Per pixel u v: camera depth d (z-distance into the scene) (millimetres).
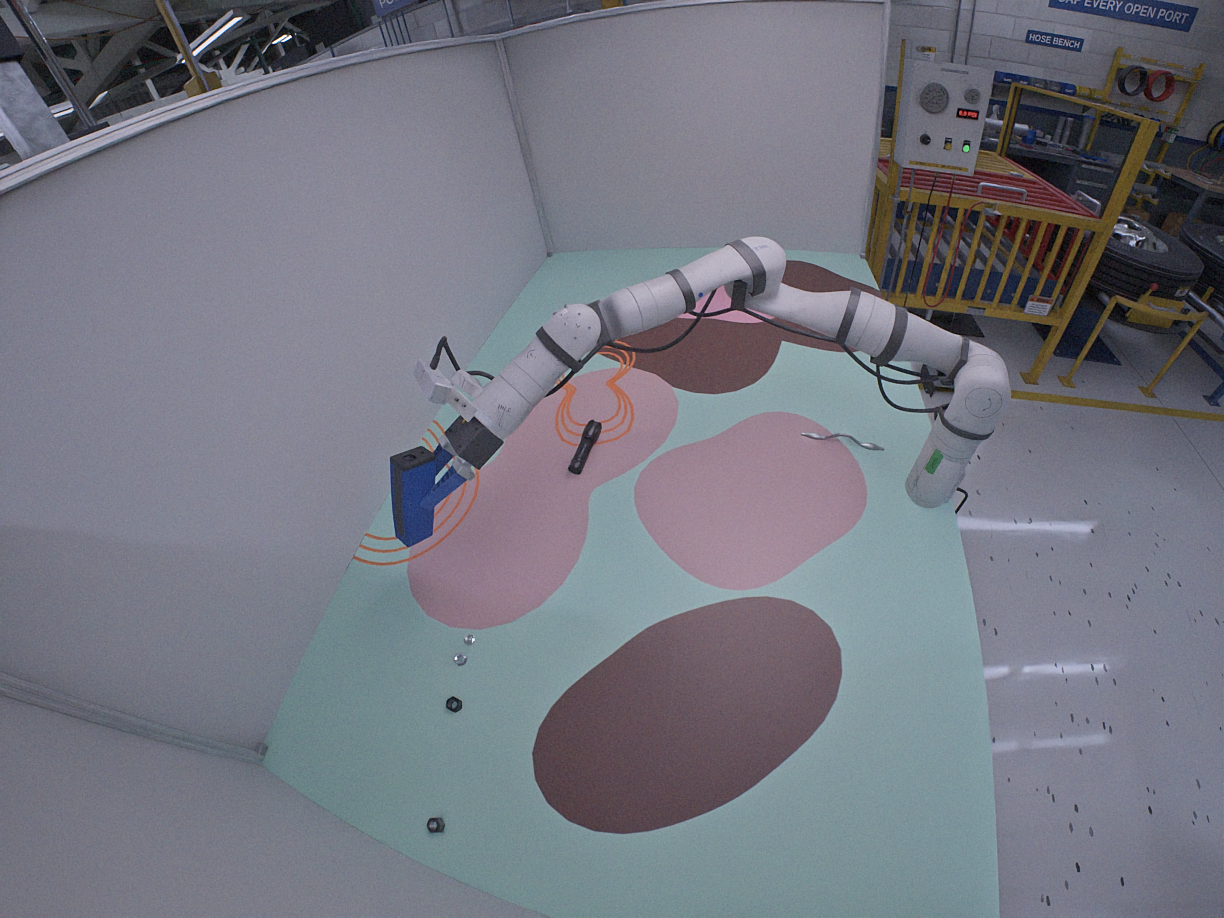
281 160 603
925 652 591
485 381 1244
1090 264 1409
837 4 875
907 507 775
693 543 813
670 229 1599
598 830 508
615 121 1325
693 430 1000
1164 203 2647
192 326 513
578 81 1236
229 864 254
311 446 779
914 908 353
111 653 386
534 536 875
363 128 766
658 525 851
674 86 1194
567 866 475
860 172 1244
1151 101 2131
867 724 542
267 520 680
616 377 1163
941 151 1276
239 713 579
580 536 860
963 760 465
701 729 591
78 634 347
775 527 805
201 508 550
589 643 713
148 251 423
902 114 1274
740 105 1193
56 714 291
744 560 772
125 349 415
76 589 352
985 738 475
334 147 709
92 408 378
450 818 531
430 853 493
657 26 1054
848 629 650
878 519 772
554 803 541
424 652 732
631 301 620
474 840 507
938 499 740
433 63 914
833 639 645
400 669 713
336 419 840
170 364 485
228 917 188
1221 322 1356
